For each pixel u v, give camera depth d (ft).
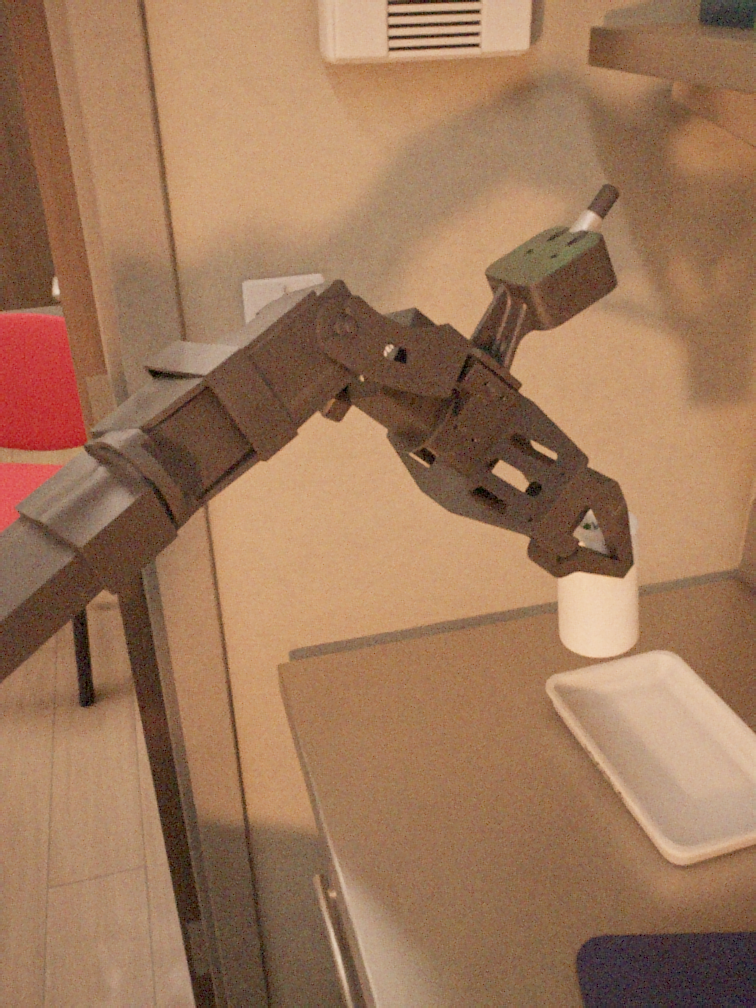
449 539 3.226
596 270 1.425
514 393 1.479
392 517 3.125
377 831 2.518
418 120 2.556
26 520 1.166
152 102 2.339
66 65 2.394
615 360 3.067
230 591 3.095
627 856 2.427
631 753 2.726
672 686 2.964
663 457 3.300
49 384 7.718
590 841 2.472
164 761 3.949
